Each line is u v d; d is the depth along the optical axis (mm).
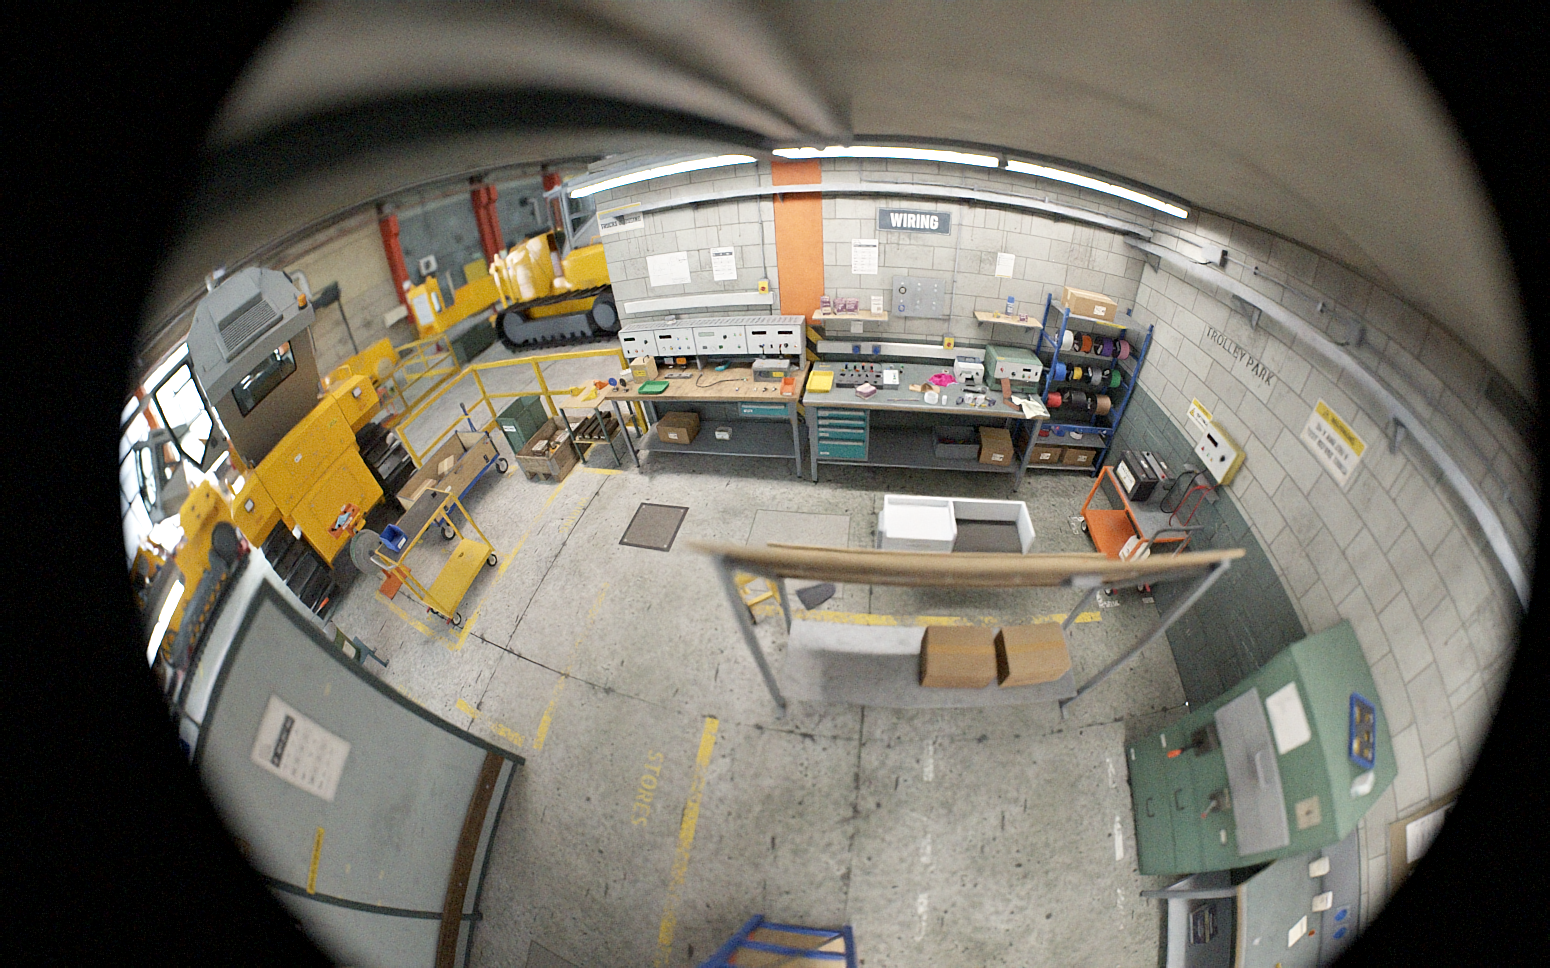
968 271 2975
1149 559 991
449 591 2313
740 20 214
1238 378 1684
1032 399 3025
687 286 3281
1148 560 991
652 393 3268
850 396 3134
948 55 514
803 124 1493
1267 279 1282
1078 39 304
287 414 1471
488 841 1018
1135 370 2846
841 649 2183
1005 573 1120
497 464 3710
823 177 2611
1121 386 3190
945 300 3166
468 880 695
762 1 305
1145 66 300
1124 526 2861
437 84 189
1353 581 708
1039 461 3643
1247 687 910
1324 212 392
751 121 718
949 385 3271
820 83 786
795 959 709
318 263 4609
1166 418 2514
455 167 334
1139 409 2902
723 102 525
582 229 5815
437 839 697
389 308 8666
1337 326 822
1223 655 1561
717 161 1993
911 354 3479
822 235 2925
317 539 1714
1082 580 1322
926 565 1054
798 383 3315
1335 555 861
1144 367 2797
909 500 2686
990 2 270
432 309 7308
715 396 3196
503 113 346
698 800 1633
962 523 2695
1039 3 238
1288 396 1259
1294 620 1060
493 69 138
